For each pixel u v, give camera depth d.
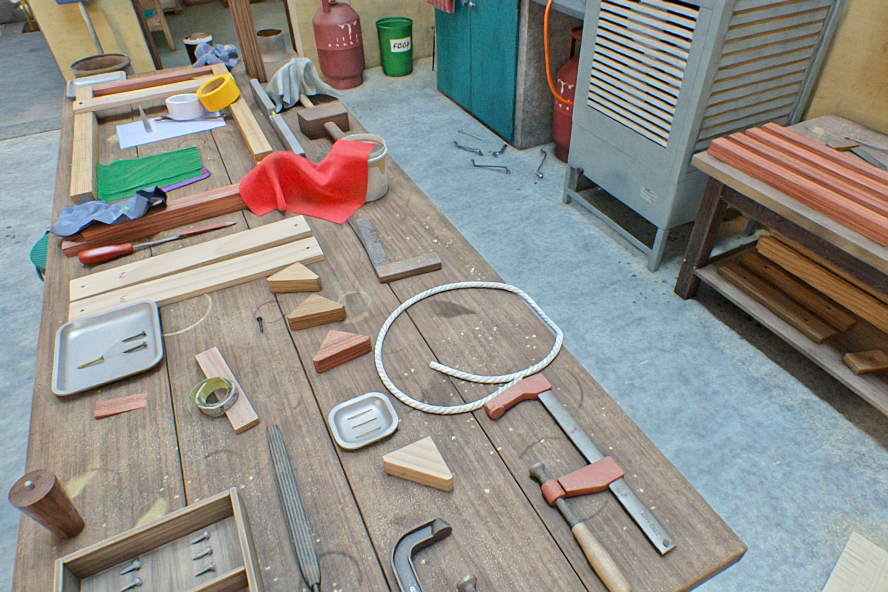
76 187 1.290
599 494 0.718
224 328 0.978
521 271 2.269
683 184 1.990
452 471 0.751
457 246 1.140
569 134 2.811
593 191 2.723
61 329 0.961
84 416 0.842
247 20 1.763
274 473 0.757
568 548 0.667
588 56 2.179
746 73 1.820
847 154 1.768
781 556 1.380
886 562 1.357
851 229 1.461
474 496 0.722
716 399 1.749
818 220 1.498
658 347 1.925
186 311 1.016
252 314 1.004
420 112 3.517
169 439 0.805
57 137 3.416
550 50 2.787
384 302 1.016
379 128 3.357
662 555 0.657
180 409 0.846
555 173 2.870
